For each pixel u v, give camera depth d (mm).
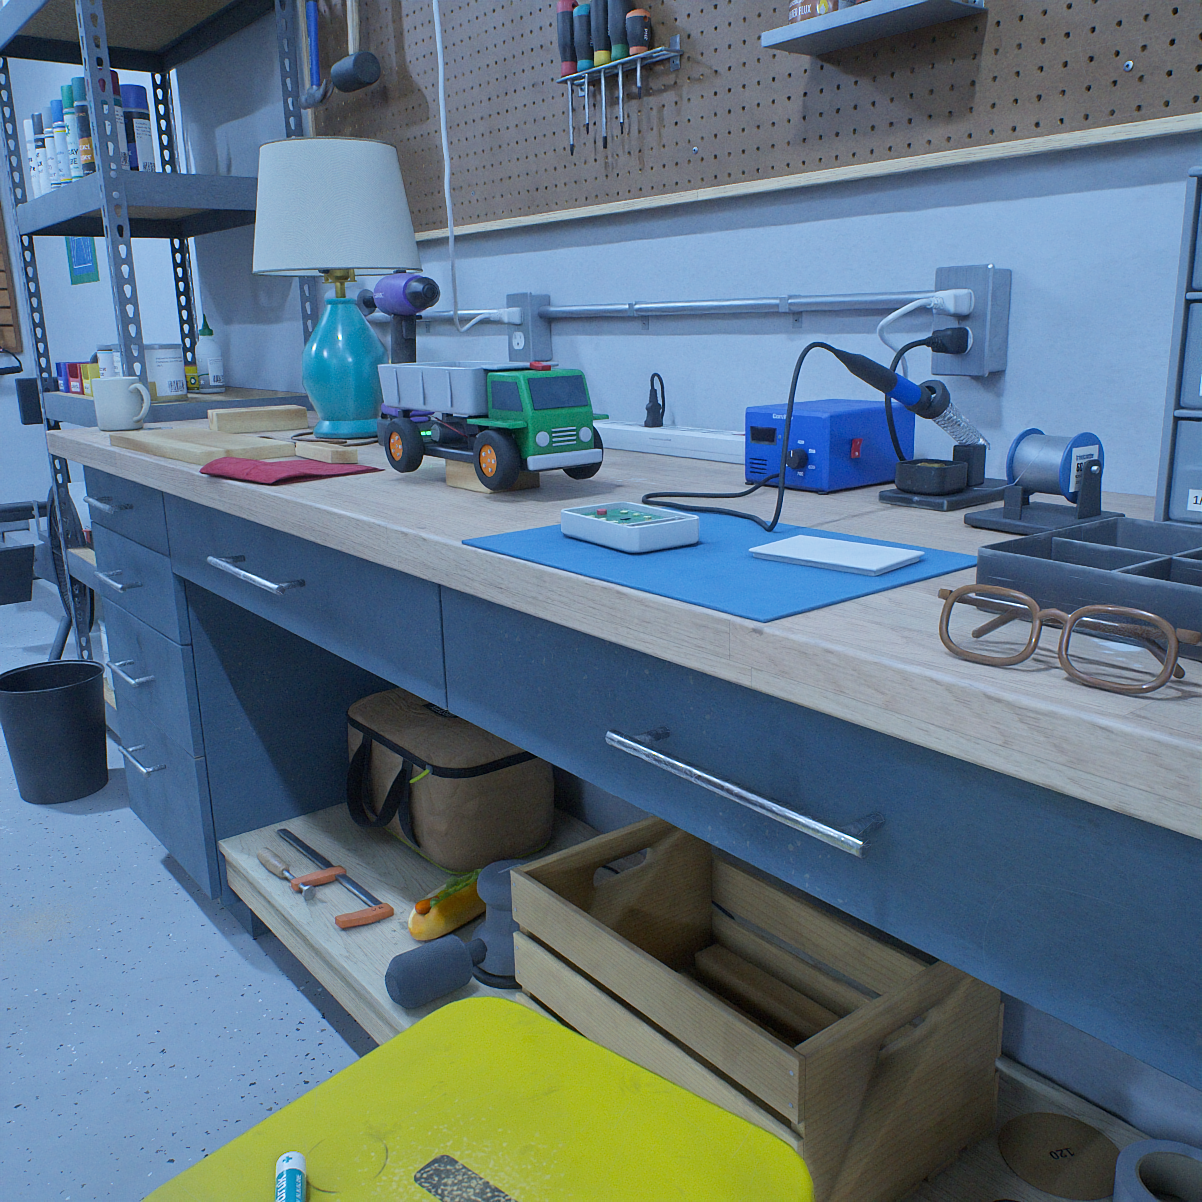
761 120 1368
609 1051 674
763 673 675
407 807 1785
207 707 1868
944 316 1189
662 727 837
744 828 789
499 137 1807
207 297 3052
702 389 1567
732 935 1483
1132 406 1091
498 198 1838
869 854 699
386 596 1184
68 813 2561
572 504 1124
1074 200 1102
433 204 2001
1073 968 596
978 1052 1145
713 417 1559
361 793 1923
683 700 819
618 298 1678
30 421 3376
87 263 3932
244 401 2388
